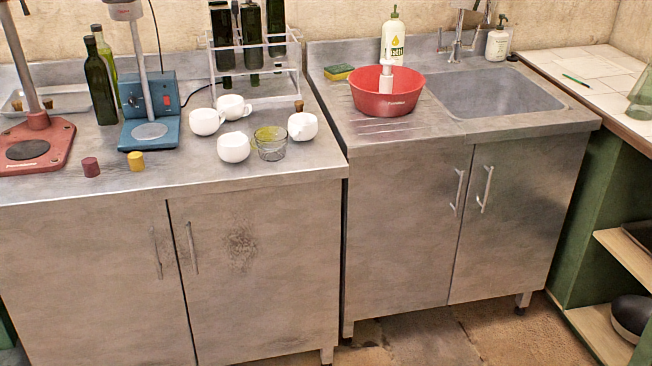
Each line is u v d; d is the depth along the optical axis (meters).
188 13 1.808
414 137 1.549
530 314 2.191
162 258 1.486
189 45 1.865
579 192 1.894
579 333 2.072
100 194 1.314
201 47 1.878
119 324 1.580
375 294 1.879
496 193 1.747
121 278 1.492
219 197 1.419
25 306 1.474
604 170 1.757
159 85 1.551
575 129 1.648
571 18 2.125
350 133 1.578
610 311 2.055
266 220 1.491
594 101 1.751
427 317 2.179
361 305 1.894
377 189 1.636
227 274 1.565
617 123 1.622
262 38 1.906
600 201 1.794
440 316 2.183
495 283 1.983
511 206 1.792
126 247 1.441
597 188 1.801
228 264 1.546
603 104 1.732
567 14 2.112
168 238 1.454
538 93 1.864
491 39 2.007
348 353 2.029
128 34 1.803
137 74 1.578
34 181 1.359
